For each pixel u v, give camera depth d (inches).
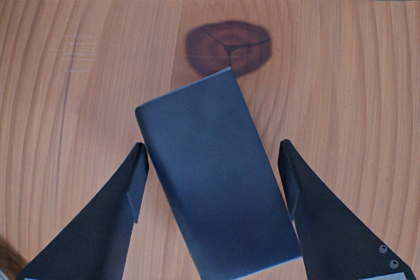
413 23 5.77
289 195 4.83
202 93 5.04
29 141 6.49
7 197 6.54
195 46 6.18
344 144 5.91
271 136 6.04
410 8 5.78
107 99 6.33
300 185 4.42
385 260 3.02
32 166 6.48
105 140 6.32
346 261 3.10
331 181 5.93
